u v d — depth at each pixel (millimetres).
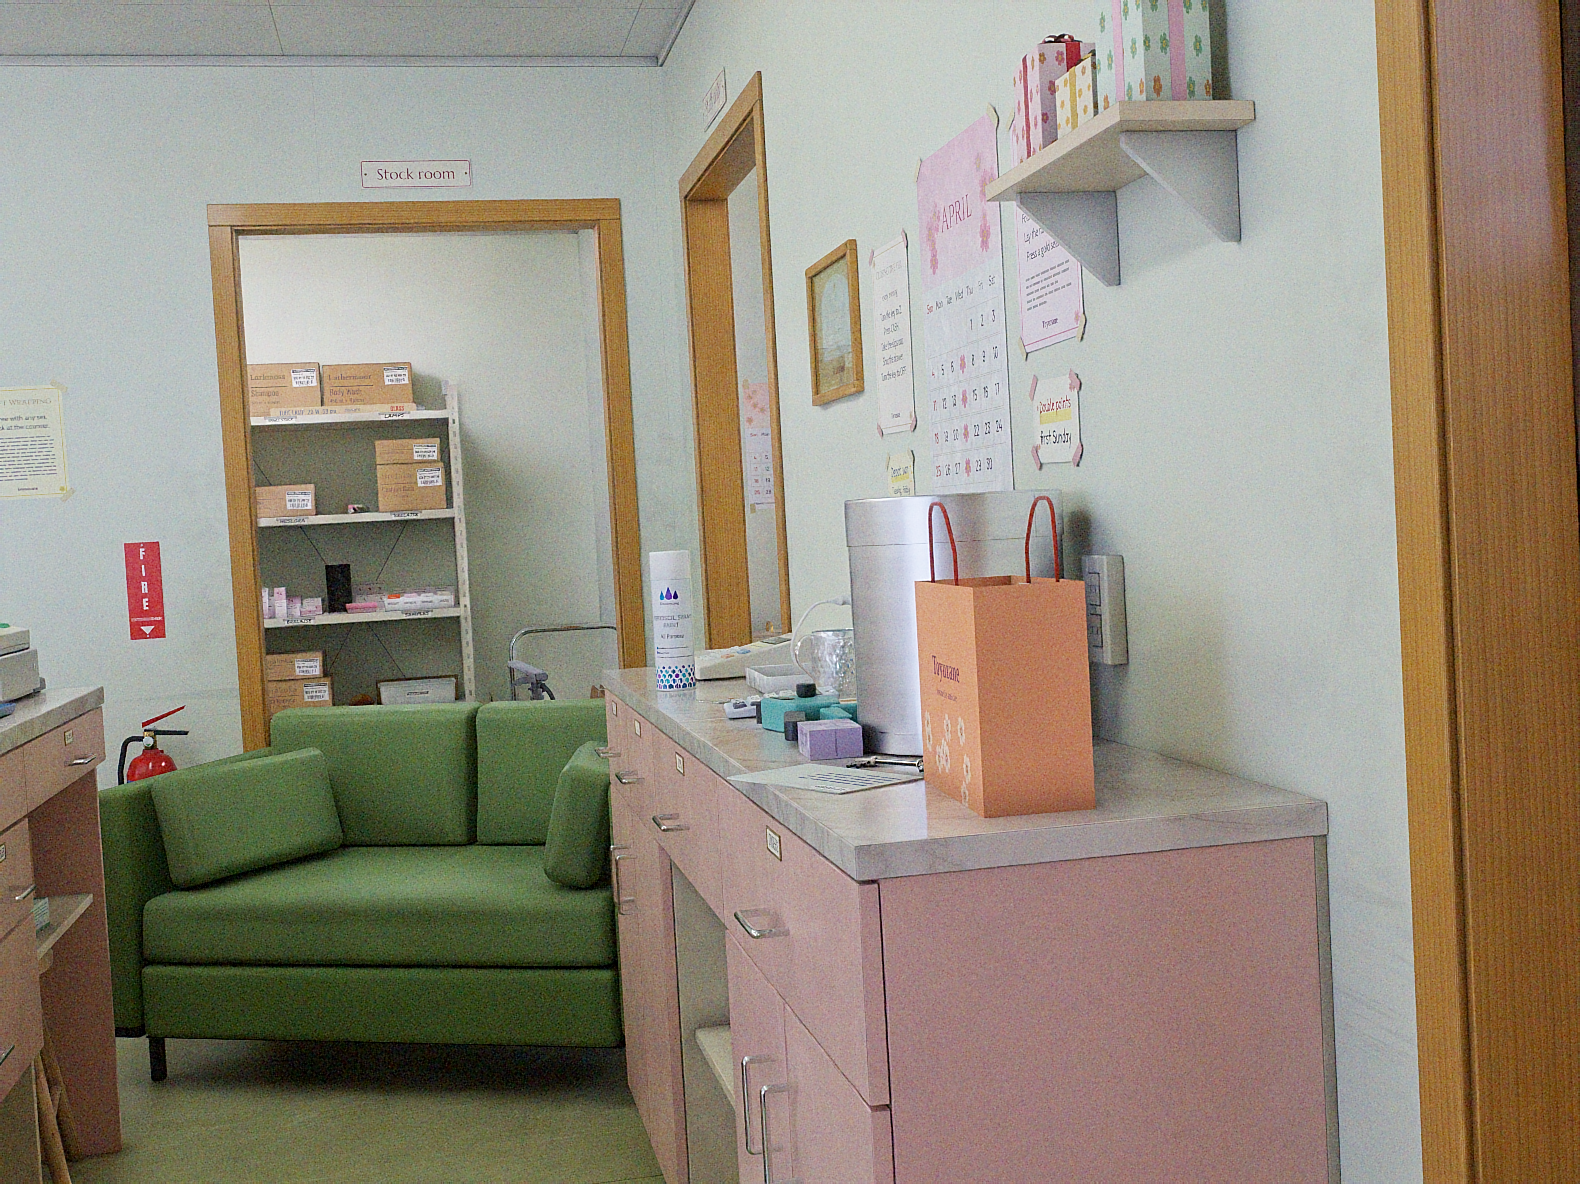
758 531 5821
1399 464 1338
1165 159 1572
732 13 3869
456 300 7454
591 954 3498
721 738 2179
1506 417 1293
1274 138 1519
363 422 7029
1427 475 1302
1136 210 1813
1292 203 1496
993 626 1505
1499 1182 1309
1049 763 1516
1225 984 1489
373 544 7408
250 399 7072
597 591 7612
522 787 4100
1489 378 1290
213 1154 3385
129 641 4657
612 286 4890
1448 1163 1331
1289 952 1500
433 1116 3538
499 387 7501
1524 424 1297
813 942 1605
